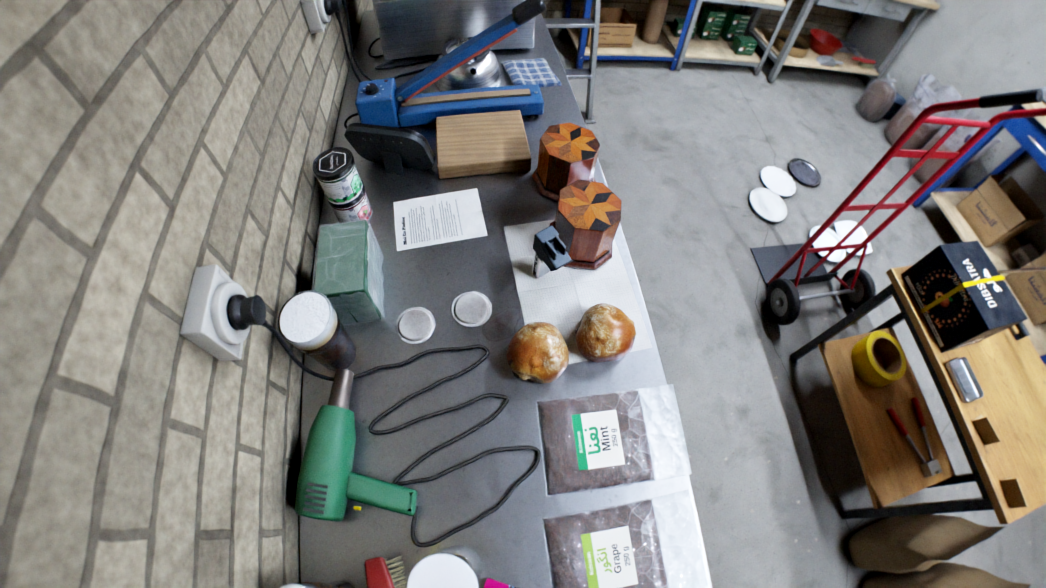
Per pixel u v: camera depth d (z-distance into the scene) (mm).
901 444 1193
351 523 578
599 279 792
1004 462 733
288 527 544
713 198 2001
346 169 723
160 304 360
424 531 577
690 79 2522
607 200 738
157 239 362
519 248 824
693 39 2587
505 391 688
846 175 2139
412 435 650
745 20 2463
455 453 638
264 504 495
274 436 564
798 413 1465
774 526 1261
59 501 212
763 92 2505
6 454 182
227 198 506
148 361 333
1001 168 1763
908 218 1991
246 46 549
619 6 2552
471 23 1074
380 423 658
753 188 2047
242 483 456
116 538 252
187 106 413
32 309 216
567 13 2561
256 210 589
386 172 923
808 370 1553
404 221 856
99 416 264
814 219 1956
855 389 1306
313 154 851
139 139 335
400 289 780
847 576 1147
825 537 1225
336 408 608
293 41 734
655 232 1888
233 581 386
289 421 622
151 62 345
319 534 566
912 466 1151
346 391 639
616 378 699
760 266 1797
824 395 1497
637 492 606
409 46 1110
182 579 311
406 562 553
